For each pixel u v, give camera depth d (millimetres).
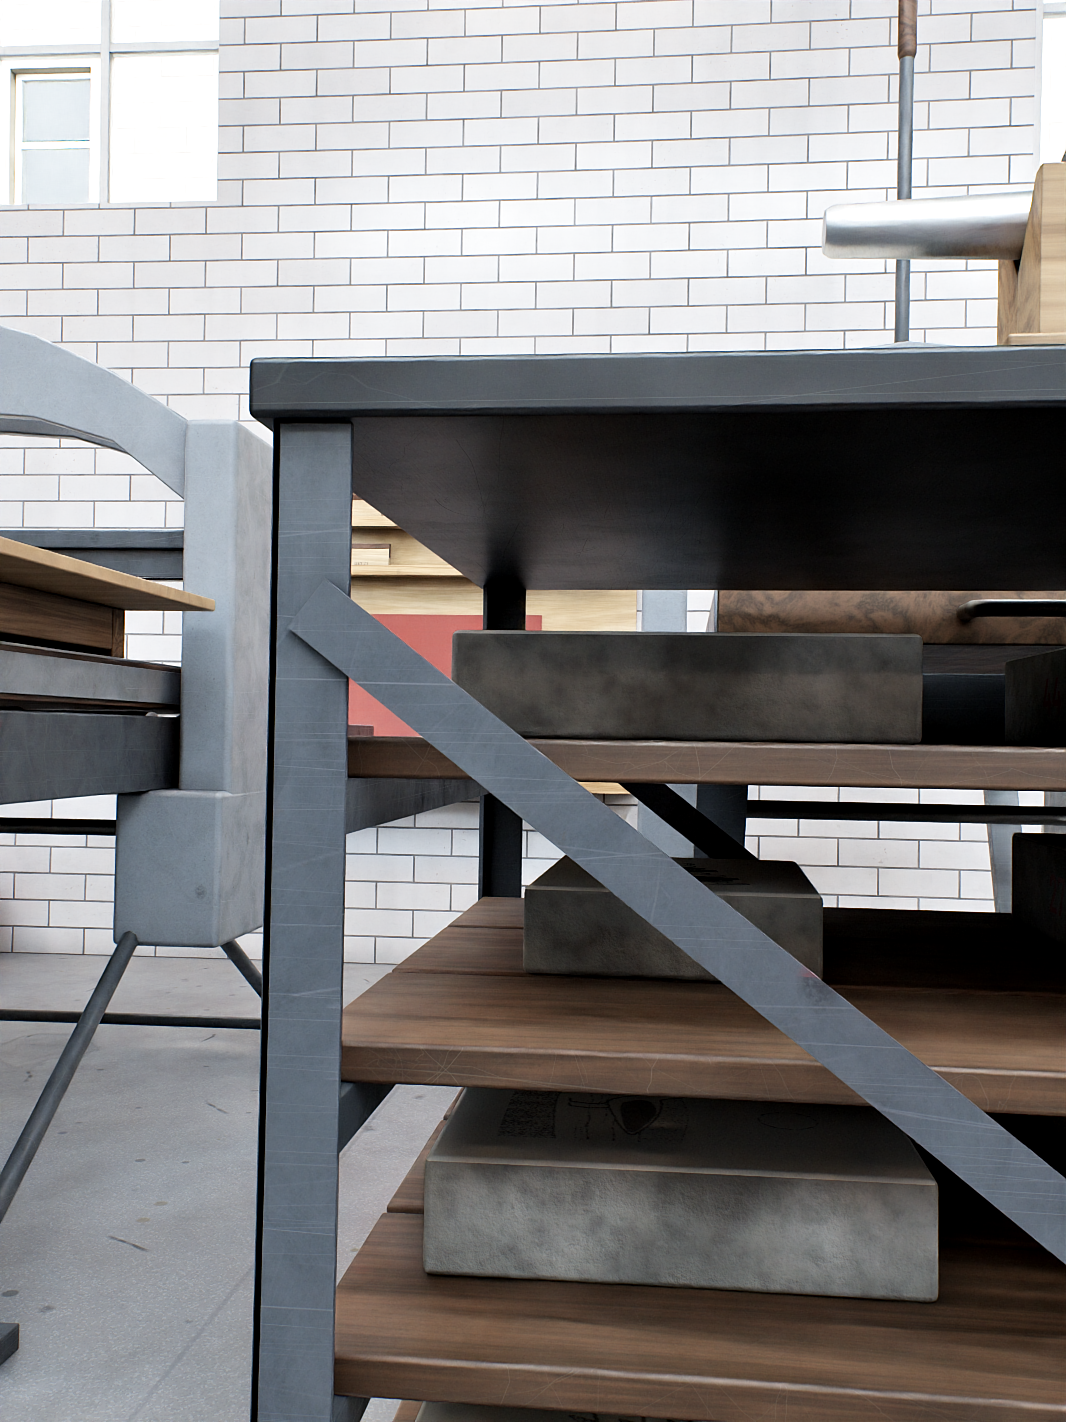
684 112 4104
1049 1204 607
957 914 1259
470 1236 793
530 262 4144
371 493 852
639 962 893
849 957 997
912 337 4014
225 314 4245
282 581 657
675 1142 832
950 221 696
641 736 851
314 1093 649
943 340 4005
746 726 845
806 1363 695
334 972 650
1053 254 661
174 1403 1437
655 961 891
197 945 2003
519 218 4151
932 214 697
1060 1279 811
